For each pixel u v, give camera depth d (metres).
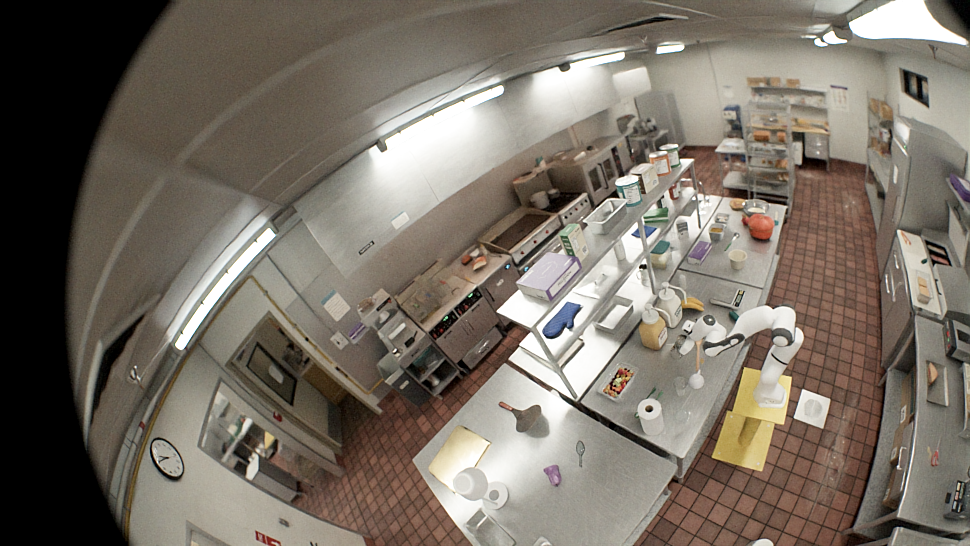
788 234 3.484
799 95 3.940
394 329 3.495
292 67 0.208
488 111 2.585
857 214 3.148
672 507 1.891
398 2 0.225
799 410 1.968
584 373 2.067
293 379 3.378
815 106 3.686
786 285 2.931
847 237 2.963
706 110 5.776
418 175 2.332
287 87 0.249
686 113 6.185
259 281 2.287
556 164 4.543
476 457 1.822
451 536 2.206
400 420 3.550
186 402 1.077
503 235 4.248
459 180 2.623
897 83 1.649
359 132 1.044
